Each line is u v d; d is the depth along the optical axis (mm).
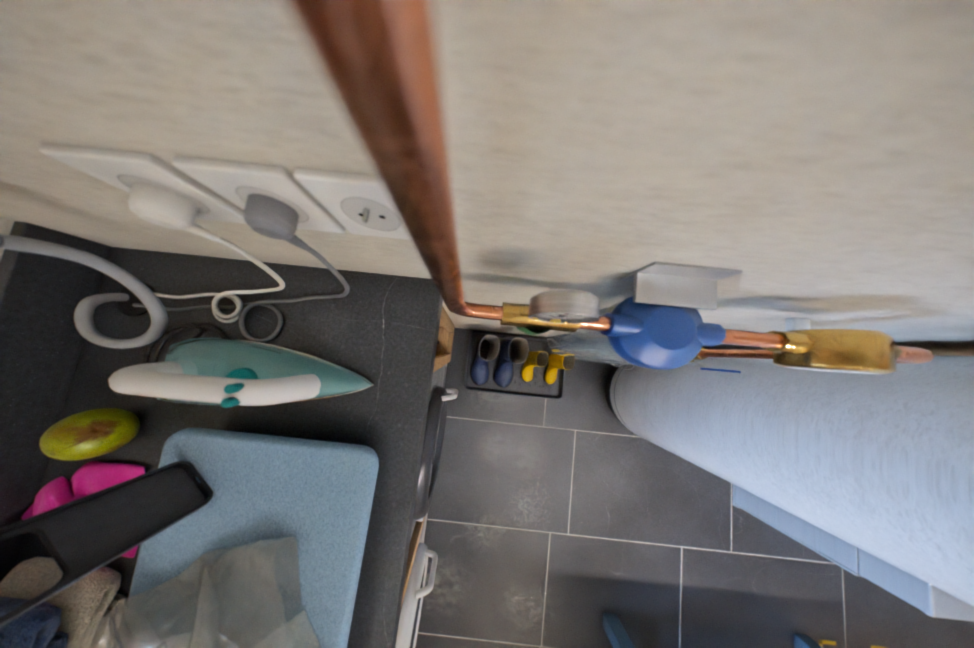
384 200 179
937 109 94
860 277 240
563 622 1162
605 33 82
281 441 328
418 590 705
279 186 175
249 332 392
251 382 257
